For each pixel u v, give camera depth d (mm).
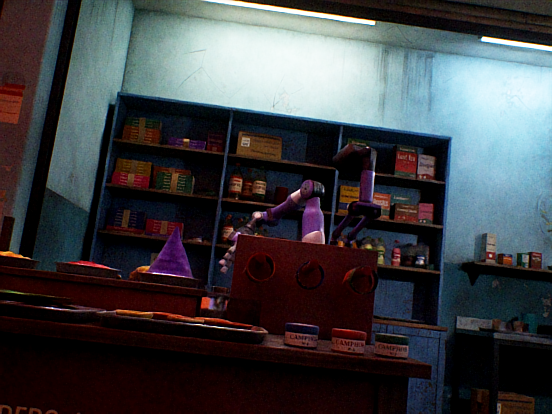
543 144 3883
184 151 3481
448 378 3565
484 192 3792
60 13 2505
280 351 903
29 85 2356
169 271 1155
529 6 2665
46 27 2405
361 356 920
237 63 3818
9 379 907
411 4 2736
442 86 3900
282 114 3518
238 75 3804
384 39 3861
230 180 3484
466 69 3936
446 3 2747
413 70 3905
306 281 1319
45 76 2425
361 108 3829
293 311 1305
